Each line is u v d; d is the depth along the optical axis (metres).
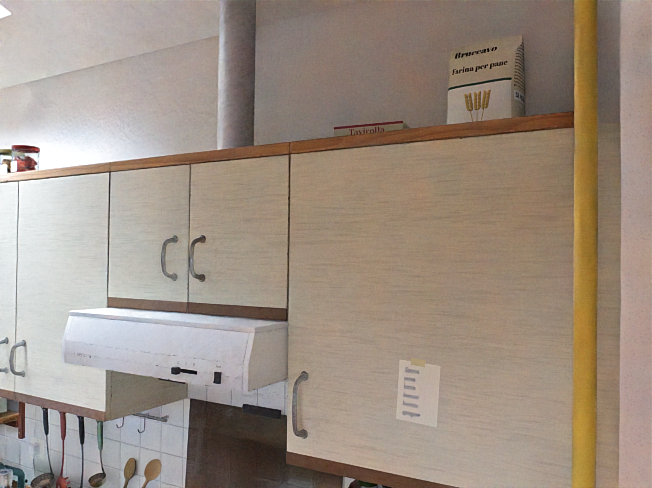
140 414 1.874
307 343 1.225
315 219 1.222
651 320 0.372
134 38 1.894
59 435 2.142
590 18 0.540
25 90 2.304
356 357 1.166
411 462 1.102
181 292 1.410
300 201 1.242
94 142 2.083
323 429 1.201
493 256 1.033
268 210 1.284
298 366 1.235
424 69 1.453
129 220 1.508
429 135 1.098
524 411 1.000
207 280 1.369
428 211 1.096
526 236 1.005
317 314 1.214
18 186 1.762
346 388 1.176
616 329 0.930
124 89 2.009
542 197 0.993
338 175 1.196
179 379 1.219
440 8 1.434
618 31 1.231
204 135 1.817
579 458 0.536
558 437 0.971
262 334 1.171
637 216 0.377
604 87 1.243
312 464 1.211
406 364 1.111
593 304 0.536
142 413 1.923
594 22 0.541
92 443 2.047
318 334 1.212
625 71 0.382
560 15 1.292
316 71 1.614
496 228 1.031
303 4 1.601
